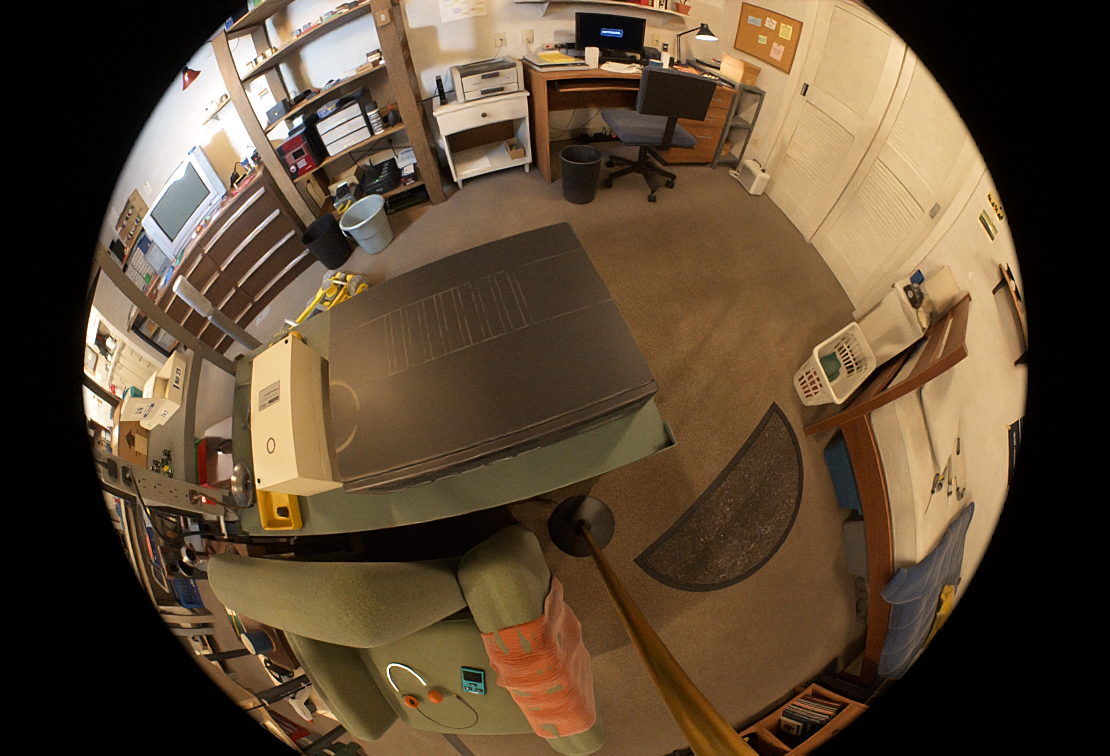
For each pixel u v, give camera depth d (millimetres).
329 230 1276
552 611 513
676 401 1153
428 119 1480
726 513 957
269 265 1271
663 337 1265
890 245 888
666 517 975
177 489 157
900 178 596
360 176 1485
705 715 52
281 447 256
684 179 1757
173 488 147
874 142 643
